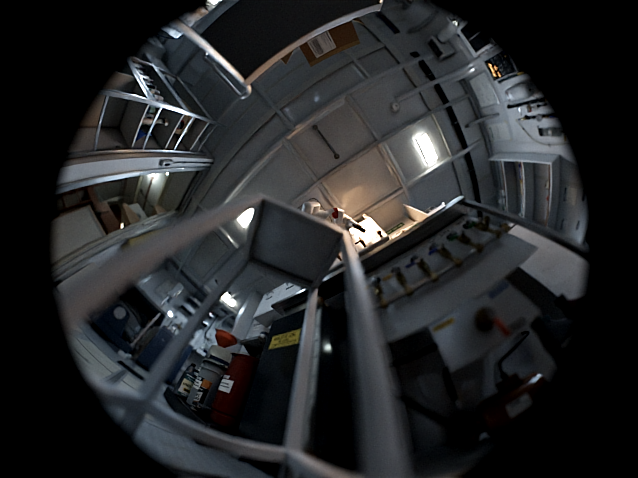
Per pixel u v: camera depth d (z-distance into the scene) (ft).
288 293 4.942
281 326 2.446
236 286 8.026
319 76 3.154
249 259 2.084
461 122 3.291
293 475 0.332
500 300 0.753
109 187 4.109
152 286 6.577
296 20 0.654
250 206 1.359
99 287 0.189
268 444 0.741
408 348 1.993
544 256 0.788
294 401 0.843
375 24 1.810
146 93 1.024
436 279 1.356
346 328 1.628
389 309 1.626
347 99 3.555
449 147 3.813
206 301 1.233
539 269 0.799
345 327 1.650
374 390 0.369
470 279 1.138
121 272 0.282
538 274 0.789
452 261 1.362
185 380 1.993
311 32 0.781
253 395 1.404
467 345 0.750
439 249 1.578
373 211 5.468
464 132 3.456
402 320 1.399
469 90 2.413
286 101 3.641
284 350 1.896
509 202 3.401
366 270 2.426
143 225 3.789
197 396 1.512
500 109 1.890
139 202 5.624
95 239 1.922
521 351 0.698
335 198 5.351
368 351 0.515
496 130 2.598
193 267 7.581
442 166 4.190
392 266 2.164
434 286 1.424
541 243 0.887
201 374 2.127
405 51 2.301
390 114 3.709
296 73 3.175
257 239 1.983
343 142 4.374
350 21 0.818
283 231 1.902
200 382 1.953
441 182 4.611
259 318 5.075
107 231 3.941
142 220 3.797
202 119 2.728
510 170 2.822
